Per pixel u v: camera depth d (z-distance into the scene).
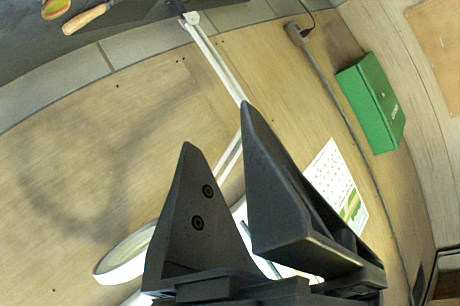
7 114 0.464
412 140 1.663
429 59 1.284
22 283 0.403
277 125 0.915
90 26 0.521
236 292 0.087
